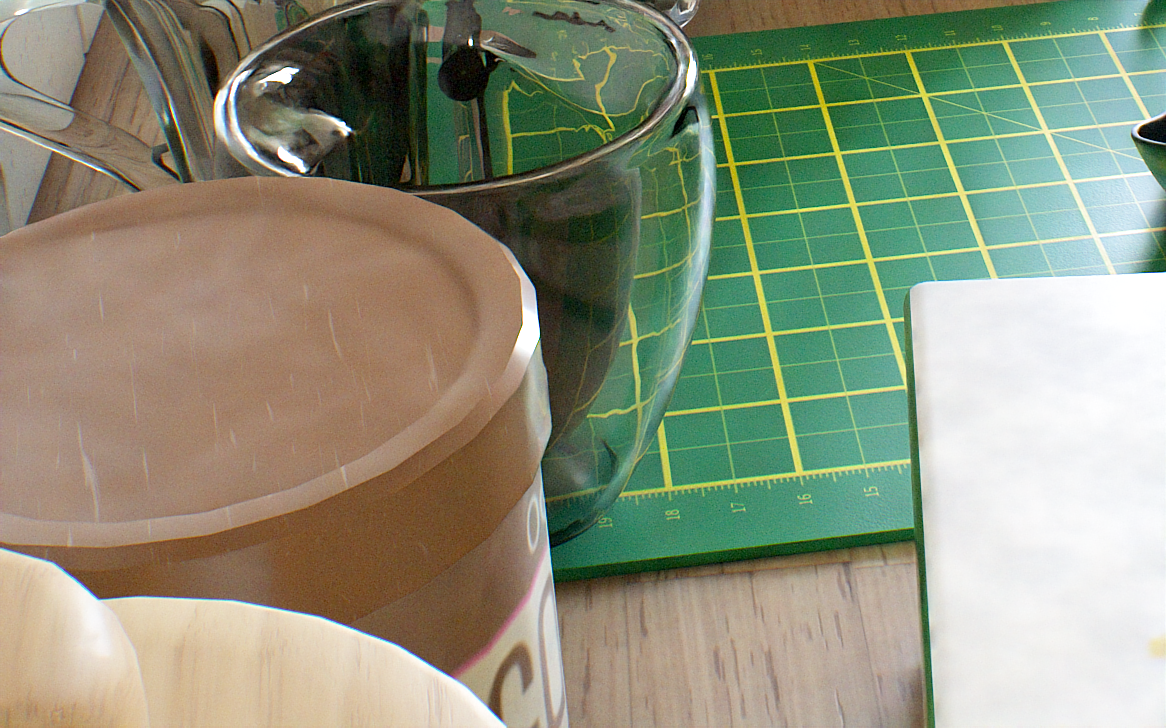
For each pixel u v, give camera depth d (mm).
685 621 457
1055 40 659
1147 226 571
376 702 260
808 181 597
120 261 386
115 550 318
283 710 258
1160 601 346
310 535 323
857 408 511
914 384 399
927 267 559
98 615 224
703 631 454
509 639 361
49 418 348
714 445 502
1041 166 598
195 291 377
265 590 323
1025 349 404
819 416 509
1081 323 410
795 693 438
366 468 331
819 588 464
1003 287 421
